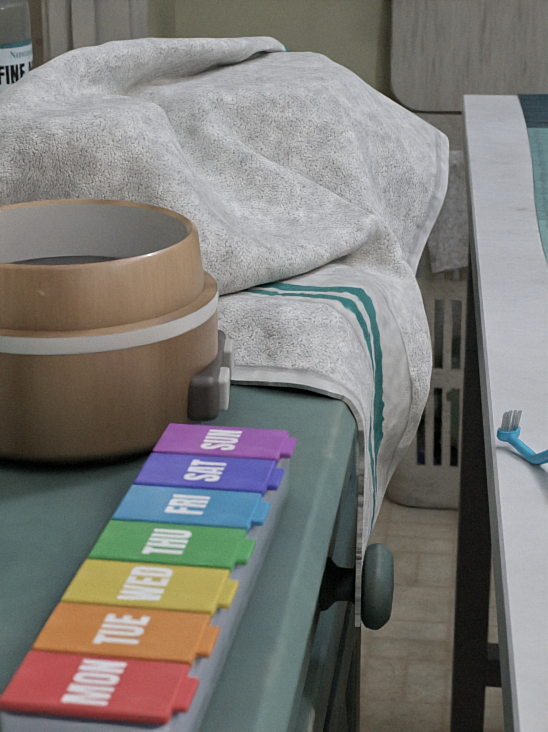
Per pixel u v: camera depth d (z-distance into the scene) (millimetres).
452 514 2454
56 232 640
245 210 752
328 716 822
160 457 520
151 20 2440
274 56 894
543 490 643
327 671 782
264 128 798
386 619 730
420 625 2129
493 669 1627
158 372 566
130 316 558
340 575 735
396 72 2551
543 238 1000
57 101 727
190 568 445
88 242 643
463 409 1536
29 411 558
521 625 540
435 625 2129
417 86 2551
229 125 793
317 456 585
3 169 679
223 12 2609
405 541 2367
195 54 823
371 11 2576
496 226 1031
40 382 554
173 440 533
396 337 718
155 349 563
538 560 585
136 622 417
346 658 904
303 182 765
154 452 526
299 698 664
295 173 768
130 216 633
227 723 418
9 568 502
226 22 2613
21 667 395
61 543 518
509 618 545
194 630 413
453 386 2388
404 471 2454
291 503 546
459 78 2538
